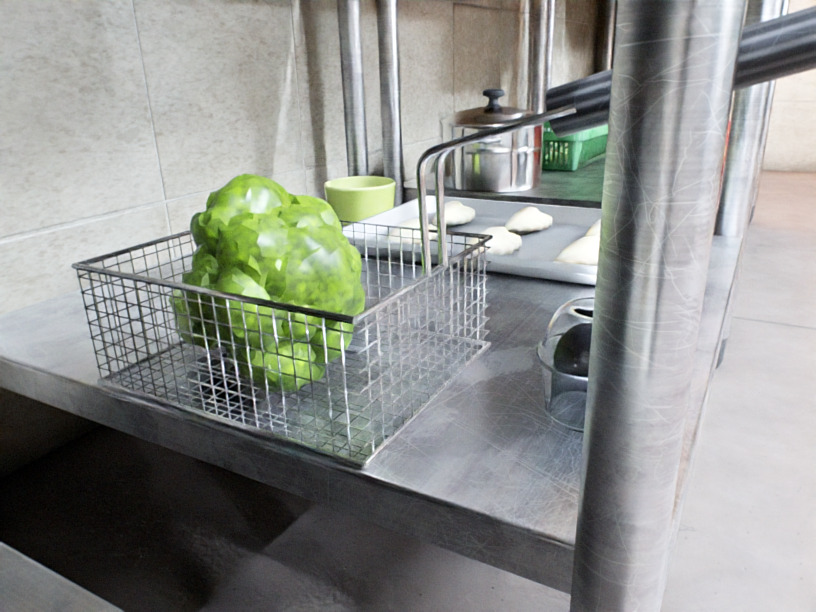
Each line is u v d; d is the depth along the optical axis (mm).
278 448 398
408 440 400
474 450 388
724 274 691
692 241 208
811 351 961
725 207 833
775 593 530
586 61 2535
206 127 889
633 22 194
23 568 304
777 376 889
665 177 201
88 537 615
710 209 208
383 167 1208
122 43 758
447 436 403
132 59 773
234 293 379
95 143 747
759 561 564
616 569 257
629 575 256
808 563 560
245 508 650
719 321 568
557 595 534
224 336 400
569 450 385
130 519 638
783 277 1286
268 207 421
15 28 651
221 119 911
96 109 742
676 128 195
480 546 342
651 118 197
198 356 526
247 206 411
